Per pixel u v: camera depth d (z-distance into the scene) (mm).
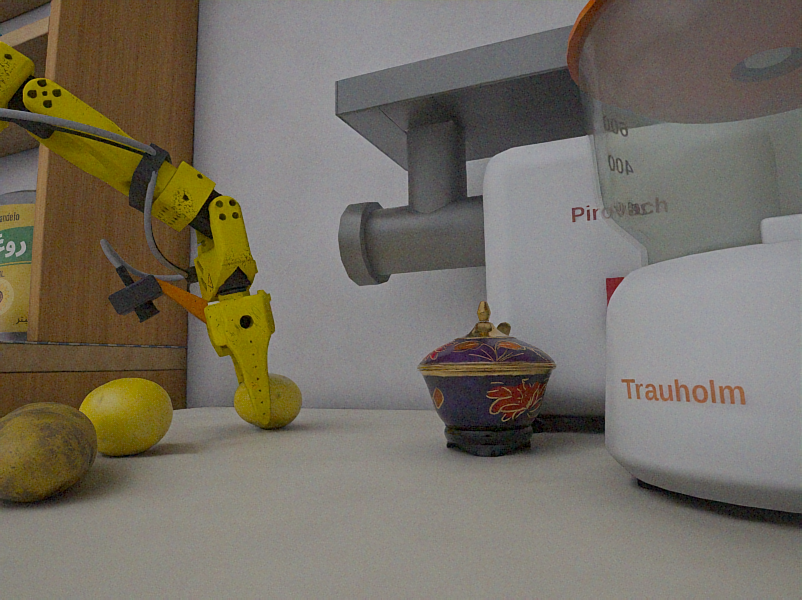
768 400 157
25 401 566
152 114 747
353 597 121
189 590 125
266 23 788
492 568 136
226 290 443
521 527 170
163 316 744
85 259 641
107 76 683
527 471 257
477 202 469
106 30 685
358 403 670
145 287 420
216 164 797
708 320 172
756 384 159
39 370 582
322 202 719
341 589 125
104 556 149
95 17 671
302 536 165
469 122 490
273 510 196
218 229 410
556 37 402
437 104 454
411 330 653
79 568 139
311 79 746
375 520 181
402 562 142
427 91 438
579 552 146
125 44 711
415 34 691
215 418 553
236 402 443
